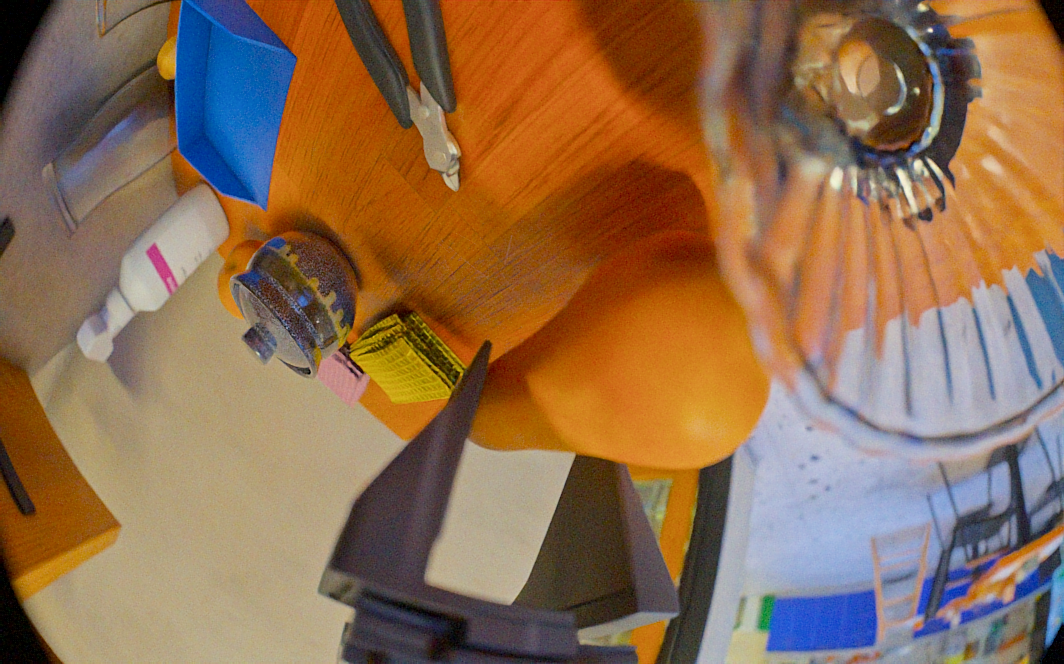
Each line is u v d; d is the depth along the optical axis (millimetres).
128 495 215
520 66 107
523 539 651
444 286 206
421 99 119
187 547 263
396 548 63
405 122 129
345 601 74
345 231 206
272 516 373
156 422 281
